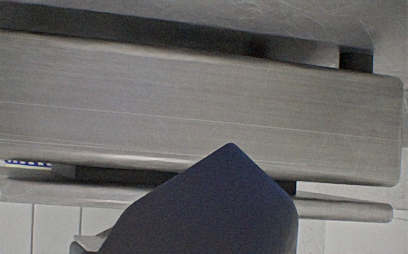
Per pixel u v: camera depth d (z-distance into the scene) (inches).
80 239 52.89
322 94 20.27
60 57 18.27
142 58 18.85
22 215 59.57
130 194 18.94
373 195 34.07
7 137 17.96
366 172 20.70
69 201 18.53
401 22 16.45
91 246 49.50
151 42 22.86
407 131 29.00
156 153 19.00
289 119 20.00
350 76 20.54
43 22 20.58
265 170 19.87
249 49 22.65
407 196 31.29
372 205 20.95
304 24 17.87
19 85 18.01
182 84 19.15
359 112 20.60
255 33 19.76
